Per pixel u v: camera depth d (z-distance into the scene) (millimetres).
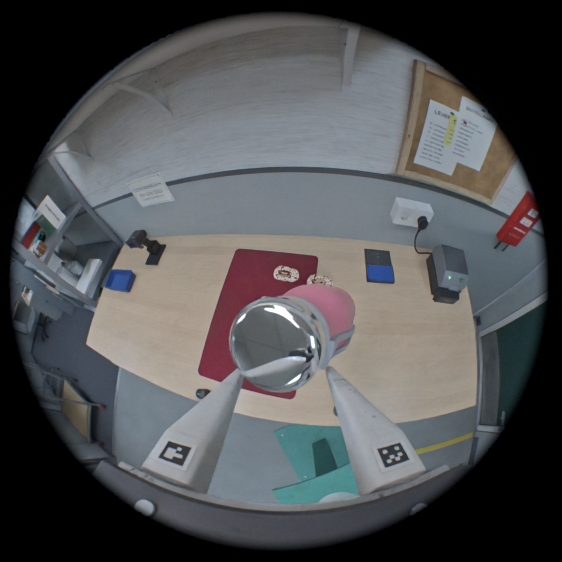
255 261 779
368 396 507
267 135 453
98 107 267
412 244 726
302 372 92
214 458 54
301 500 376
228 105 370
